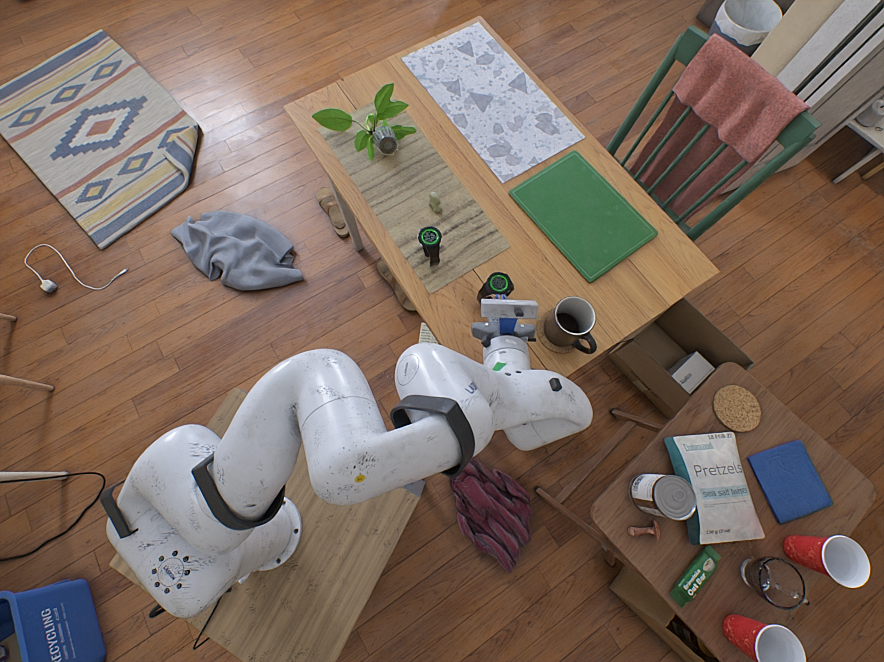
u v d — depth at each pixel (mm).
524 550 1428
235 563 539
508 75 1142
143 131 1980
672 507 771
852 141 1999
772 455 896
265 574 772
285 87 2083
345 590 765
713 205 1878
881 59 1300
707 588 822
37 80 2077
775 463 892
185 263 1768
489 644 1341
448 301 929
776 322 1700
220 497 445
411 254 965
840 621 1367
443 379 458
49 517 1451
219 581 514
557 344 879
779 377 1627
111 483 1487
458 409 420
